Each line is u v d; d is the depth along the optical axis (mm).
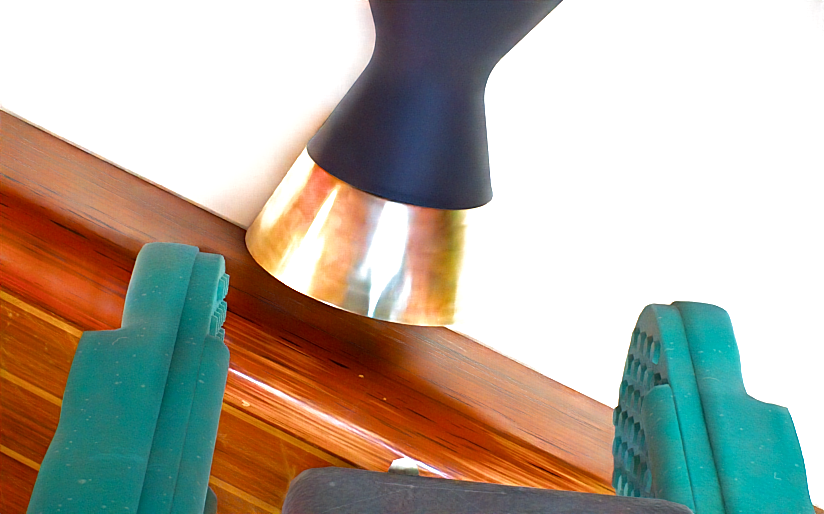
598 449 321
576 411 335
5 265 314
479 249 307
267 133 341
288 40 335
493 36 291
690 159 328
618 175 332
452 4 284
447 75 295
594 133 330
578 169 333
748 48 321
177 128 344
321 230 299
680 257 334
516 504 128
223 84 340
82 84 344
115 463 175
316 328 316
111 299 312
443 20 287
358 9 331
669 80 325
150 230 325
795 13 318
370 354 316
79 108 346
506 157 334
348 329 323
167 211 338
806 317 333
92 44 342
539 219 336
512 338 343
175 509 172
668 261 334
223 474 1359
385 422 310
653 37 324
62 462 175
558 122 331
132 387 187
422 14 287
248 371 311
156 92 342
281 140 341
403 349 325
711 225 331
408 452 310
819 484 341
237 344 311
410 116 296
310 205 301
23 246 312
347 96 305
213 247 331
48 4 341
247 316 312
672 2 321
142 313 202
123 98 344
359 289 297
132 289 208
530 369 345
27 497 1394
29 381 1366
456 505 127
